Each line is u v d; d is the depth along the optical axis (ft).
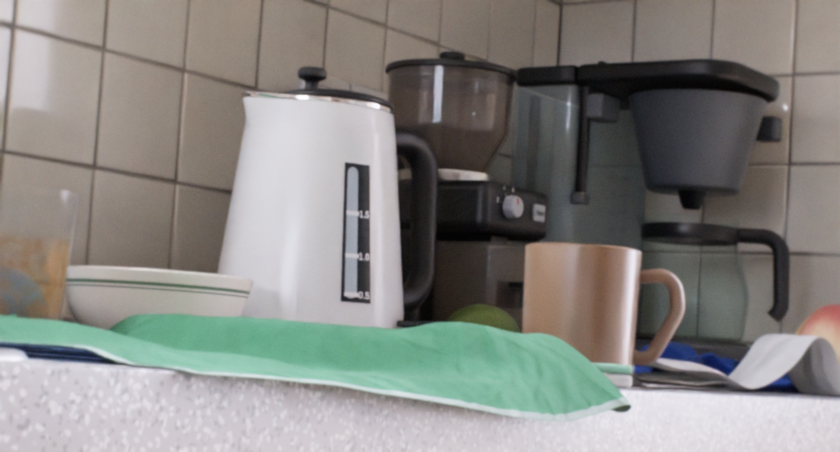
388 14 5.931
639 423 3.225
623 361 3.816
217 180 5.189
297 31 5.506
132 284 3.873
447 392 2.595
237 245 4.374
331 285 4.289
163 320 3.106
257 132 4.400
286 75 5.461
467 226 4.968
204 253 5.144
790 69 6.354
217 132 5.186
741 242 5.926
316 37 5.590
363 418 2.481
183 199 5.062
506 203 5.001
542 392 2.890
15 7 4.512
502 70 5.139
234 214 4.420
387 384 2.484
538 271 3.834
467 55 6.377
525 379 2.906
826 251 6.209
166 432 2.131
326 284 4.286
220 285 3.945
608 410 3.119
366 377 2.485
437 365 2.905
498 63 6.545
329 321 4.277
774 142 6.073
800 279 6.254
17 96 4.514
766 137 6.024
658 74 5.725
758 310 6.334
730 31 6.505
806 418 3.938
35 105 4.567
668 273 3.922
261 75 5.356
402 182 5.114
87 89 4.727
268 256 4.310
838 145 6.221
